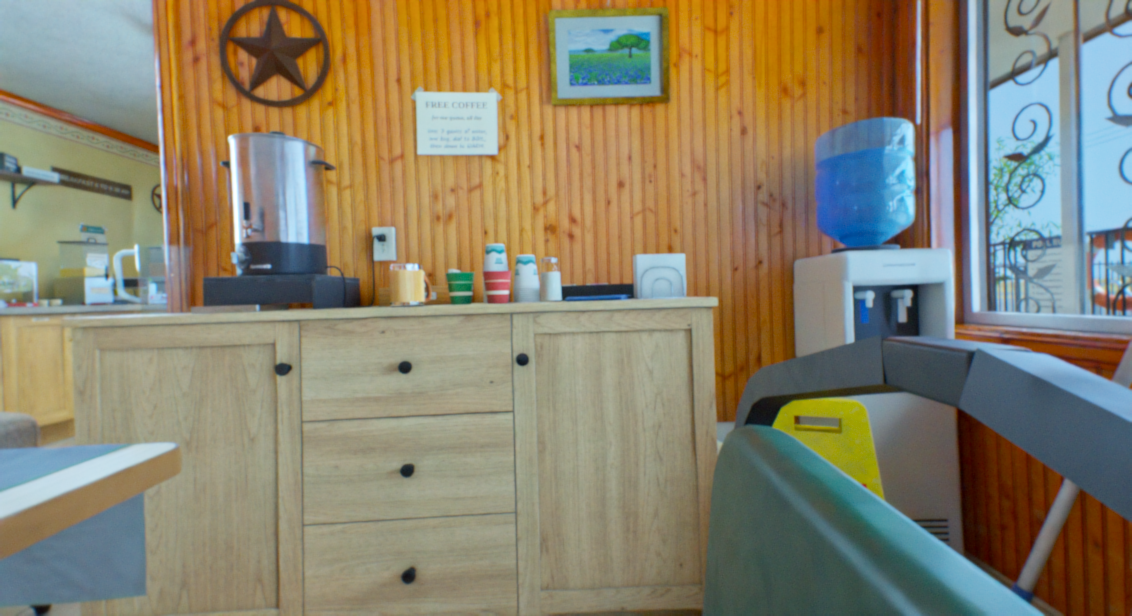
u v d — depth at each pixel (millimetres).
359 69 1770
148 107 4019
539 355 1286
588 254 1789
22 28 2861
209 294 1417
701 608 1321
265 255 1423
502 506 1278
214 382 1270
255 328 1264
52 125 4025
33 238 3857
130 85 3623
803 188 1803
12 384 3151
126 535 530
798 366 253
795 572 192
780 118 1804
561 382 1288
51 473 439
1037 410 122
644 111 1790
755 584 231
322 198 1549
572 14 1766
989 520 1457
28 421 1556
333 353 1268
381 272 1774
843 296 1451
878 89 1807
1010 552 1391
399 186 1774
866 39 1806
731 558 267
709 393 1288
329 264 1771
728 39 1796
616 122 1789
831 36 1805
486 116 1778
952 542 1452
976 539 1506
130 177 4690
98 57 3216
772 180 1801
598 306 1269
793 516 196
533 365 1278
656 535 1294
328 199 1769
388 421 1271
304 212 1477
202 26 1758
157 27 1745
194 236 1760
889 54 1808
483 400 1276
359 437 1270
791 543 197
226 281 1419
